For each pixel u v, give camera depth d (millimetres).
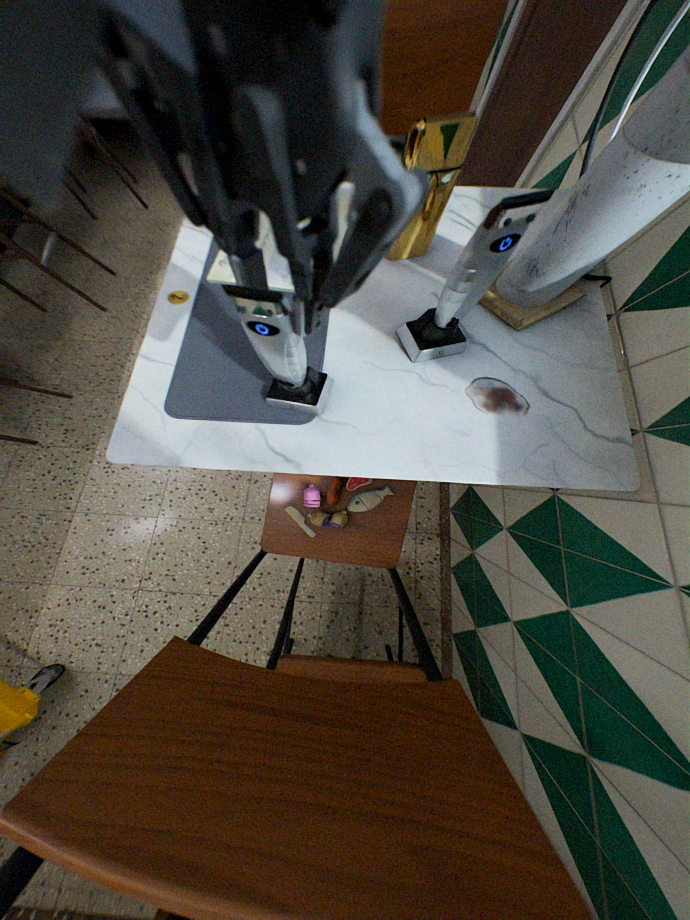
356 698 247
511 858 144
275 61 55
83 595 893
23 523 958
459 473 265
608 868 327
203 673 246
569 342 303
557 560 442
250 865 138
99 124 1473
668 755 282
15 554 930
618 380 290
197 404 286
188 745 187
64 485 993
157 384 294
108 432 1047
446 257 338
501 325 310
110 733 180
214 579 903
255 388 290
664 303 323
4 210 1281
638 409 341
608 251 229
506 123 751
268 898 129
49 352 1147
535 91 629
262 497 974
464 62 398
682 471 292
